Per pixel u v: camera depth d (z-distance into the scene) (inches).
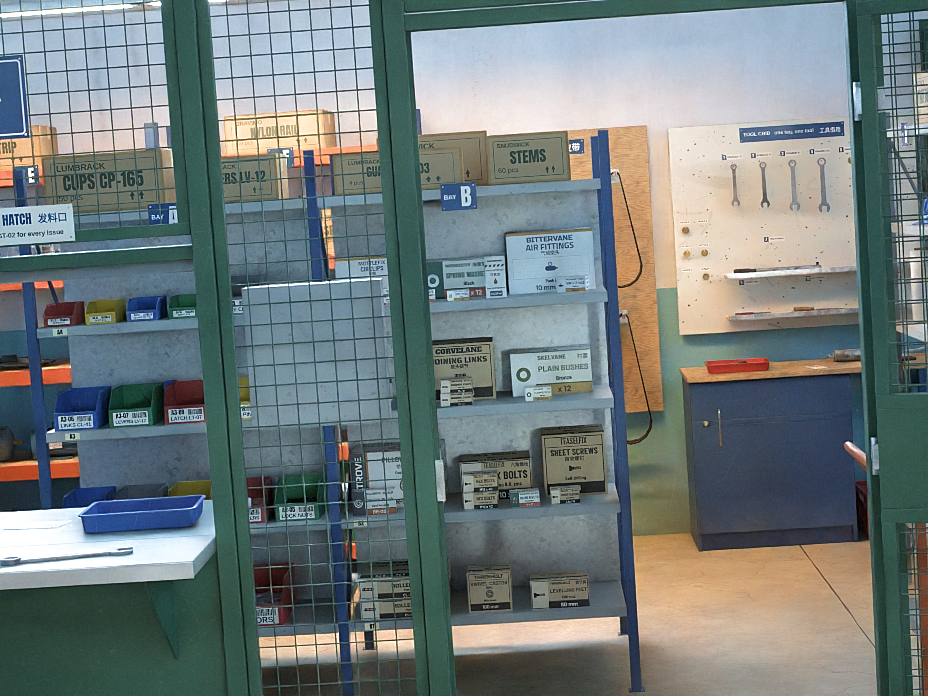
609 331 276.08
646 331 361.33
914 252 295.83
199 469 272.45
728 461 345.39
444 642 183.10
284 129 341.17
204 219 180.27
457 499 265.24
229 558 183.09
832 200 357.94
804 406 344.03
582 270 258.77
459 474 271.23
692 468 350.44
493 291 253.65
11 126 180.37
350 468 271.69
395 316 180.86
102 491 266.59
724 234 359.20
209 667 184.64
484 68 360.13
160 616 177.45
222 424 181.95
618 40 358.81
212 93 179.58
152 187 254.38
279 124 341.15
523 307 268.80
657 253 362.11
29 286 253.94
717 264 359.75
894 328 179.34
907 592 181.53
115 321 254.93
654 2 177.23
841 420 344.03
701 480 345.87
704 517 346.45
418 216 181.27
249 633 184.08
